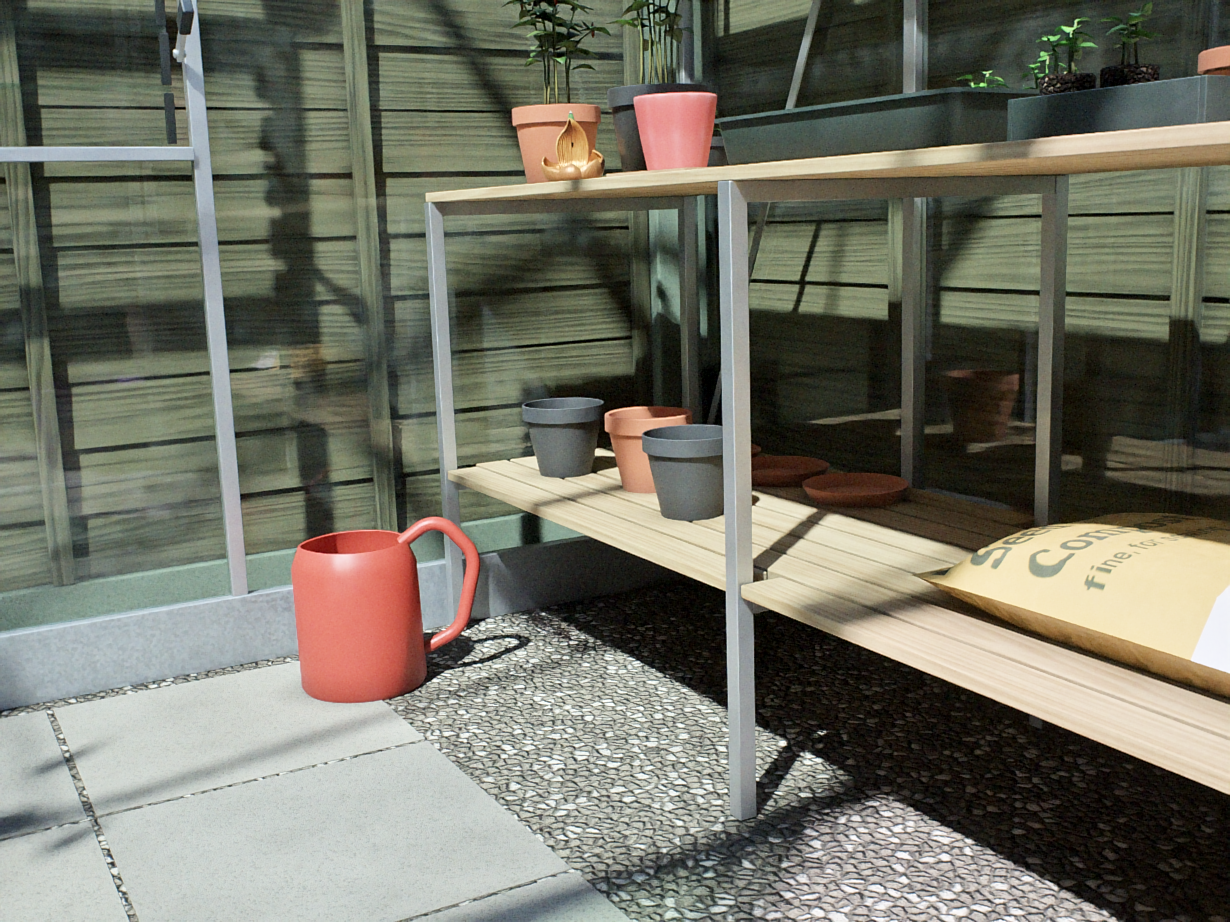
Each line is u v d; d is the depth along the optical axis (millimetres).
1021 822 1571
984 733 1840
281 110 2296
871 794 1660
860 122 1317
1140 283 1818
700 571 1614
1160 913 1361
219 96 2240
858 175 1419
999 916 1365
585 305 2647
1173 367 1766
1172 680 1187
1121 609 1209
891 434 2279
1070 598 1259
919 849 1514
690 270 2507
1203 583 1166
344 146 2357
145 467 2267
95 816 1671
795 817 1604
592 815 1628
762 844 1538
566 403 2302
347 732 1917
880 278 2284
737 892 1431
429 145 2435
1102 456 1916
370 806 1670
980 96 1223
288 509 2404
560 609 2493
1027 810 1602
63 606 2214
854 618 1399
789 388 2554
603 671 2144
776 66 2472
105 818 1661
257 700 2059
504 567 2460
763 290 2595
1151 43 1765
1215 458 1749
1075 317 1928
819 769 1740
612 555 2574
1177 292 1747
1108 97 1083
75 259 2166
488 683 2106
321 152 2338
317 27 2303
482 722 1942
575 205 2368
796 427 2551
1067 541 1323
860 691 2016
